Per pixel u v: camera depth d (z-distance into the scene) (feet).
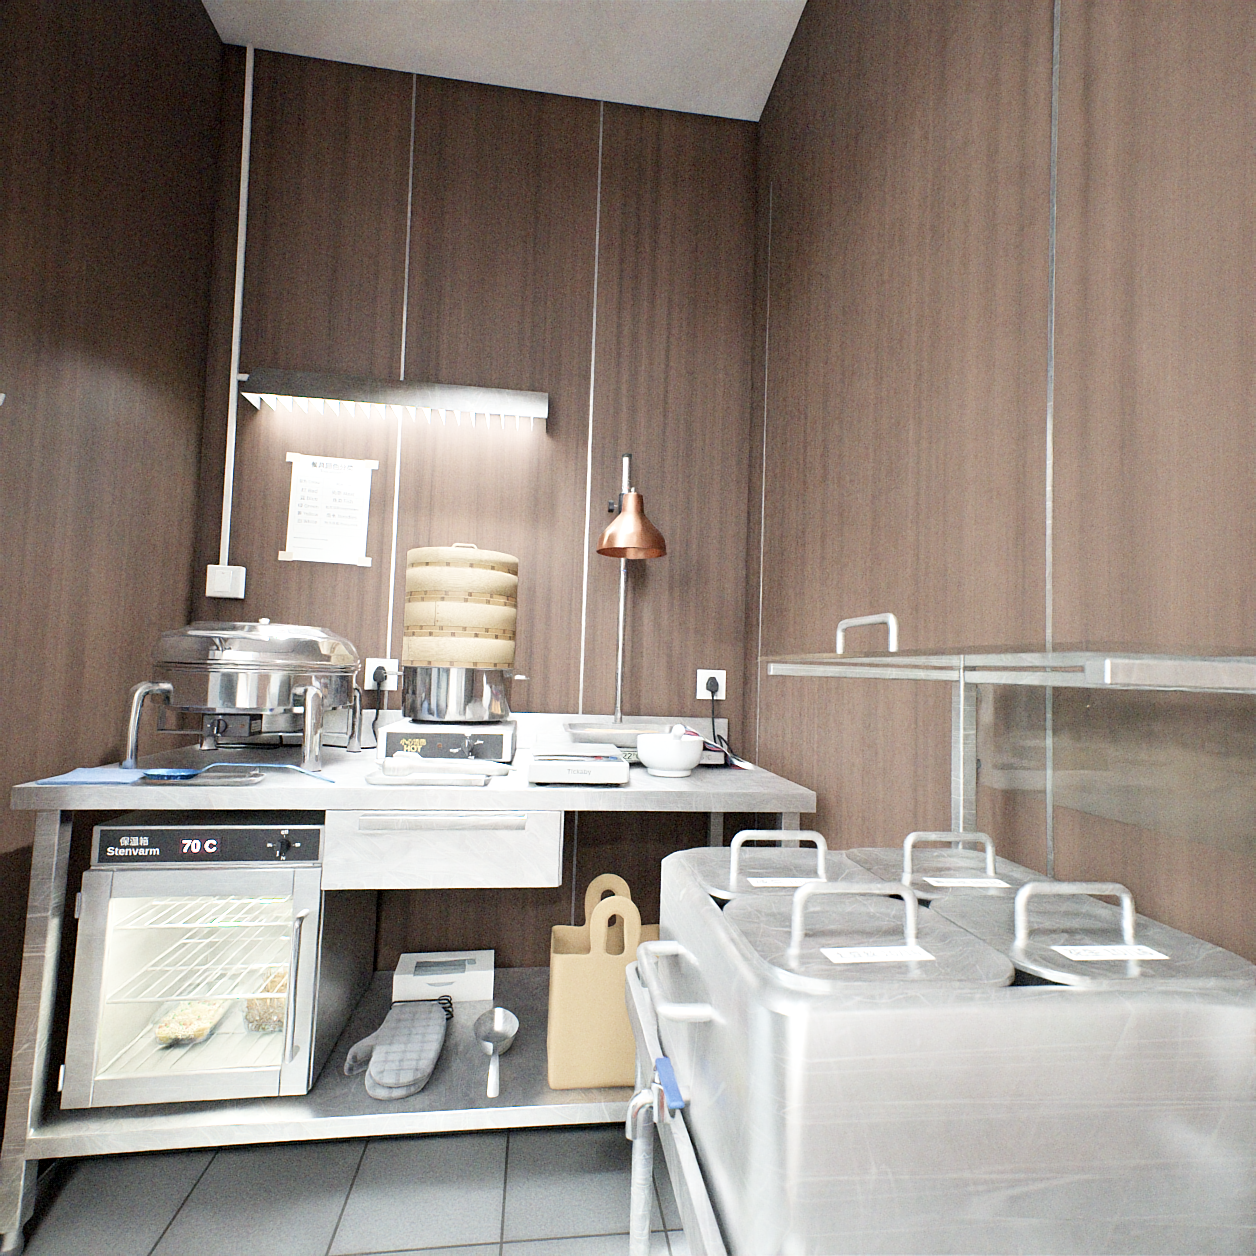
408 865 4.303
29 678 4.358
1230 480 2.121
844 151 5.037
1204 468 2.203
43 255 4.364
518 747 6.536
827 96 5.406
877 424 4.340
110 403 5.045
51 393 4.458
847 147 4.988
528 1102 4.437
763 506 6.504
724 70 6.649
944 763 3.492
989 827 3.138
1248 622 2.050
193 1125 4.160
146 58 5.394
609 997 4.636
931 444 3.728
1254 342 2.074
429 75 6.820
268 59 6.633
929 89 3.932
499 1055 4.953
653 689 6.794
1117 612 2.499
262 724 5.043
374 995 5.784
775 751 5.917
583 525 6.788
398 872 4.293
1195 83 2.314
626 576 6.574
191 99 6.049
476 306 6.764
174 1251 4.095
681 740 4.980
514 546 6.692
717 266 7.099
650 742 5.034
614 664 6.758
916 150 4.036
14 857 4.309
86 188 4.742
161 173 5.618
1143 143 2.497
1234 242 2.151
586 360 6.876
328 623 6.439
